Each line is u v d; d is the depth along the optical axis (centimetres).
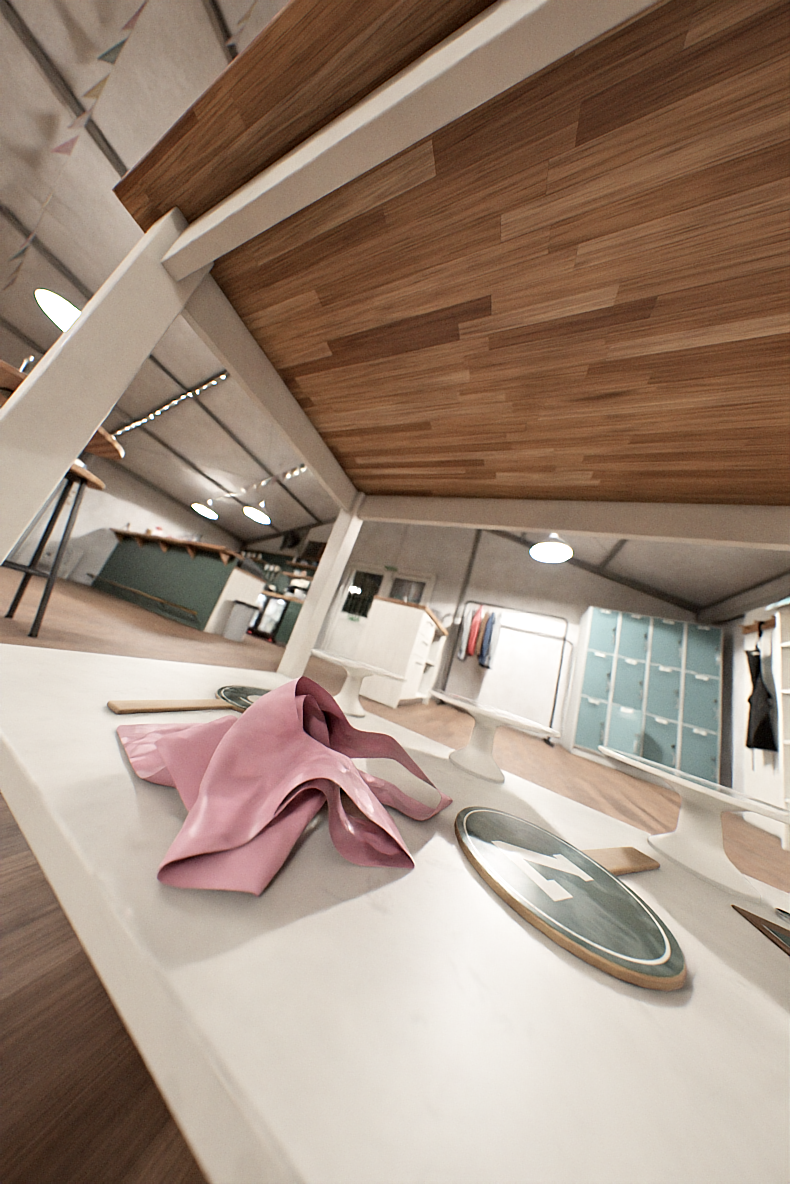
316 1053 9.2
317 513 607.3
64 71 177.8
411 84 22.1
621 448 51.8
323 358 52.9
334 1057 9.2
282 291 44.5
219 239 33.7
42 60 172.1
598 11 17.3
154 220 40.9
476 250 34.0
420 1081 9.3
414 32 23.4
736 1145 10.2
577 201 28.6
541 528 68.1
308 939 12.5
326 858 17.5
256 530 666.8
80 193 220.2
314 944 12.4
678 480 54.3
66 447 34.0
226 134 31.4
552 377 44.3
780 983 19.5
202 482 517.2
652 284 32.3
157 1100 19.3
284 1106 8.0
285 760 20.8
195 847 13.7
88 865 12.7
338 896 15.1
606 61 22.3
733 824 190.9
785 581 234.8
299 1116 7.9
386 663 232.2
